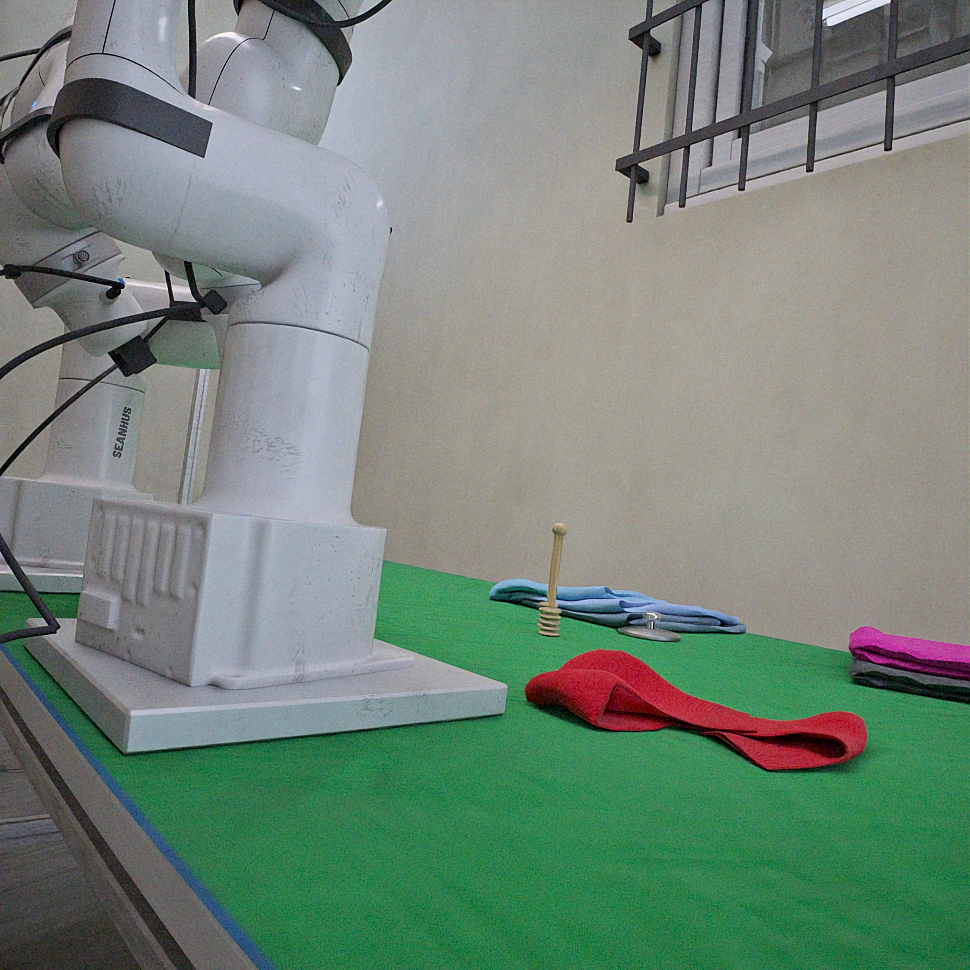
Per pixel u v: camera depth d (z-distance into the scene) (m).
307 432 0.381
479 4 1.983
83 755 0.265
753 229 1.256
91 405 0.684
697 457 1.285
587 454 1.479
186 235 0.366
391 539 1.964
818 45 1.125
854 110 1.177
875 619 1.027
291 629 0.346
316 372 0.383
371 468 2.085
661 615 0.869
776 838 0.264
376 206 0.408
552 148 1.678
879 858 0.253
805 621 1.103
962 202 1.004
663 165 1.434
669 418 1.340
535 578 1.544
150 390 2.660
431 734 0.348
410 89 2.203
